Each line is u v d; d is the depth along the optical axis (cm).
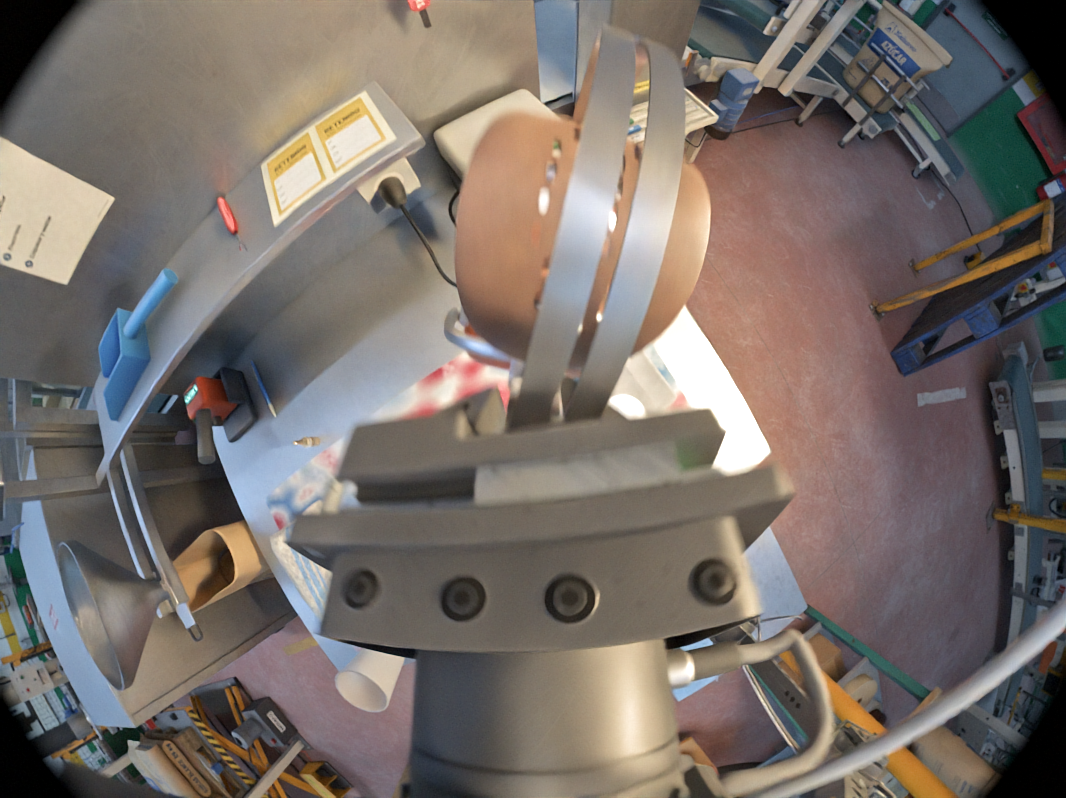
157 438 77.9
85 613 25.7
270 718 126.0
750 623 48.7
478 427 9.0
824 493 124.7
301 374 55.3
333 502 7.2
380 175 39.7
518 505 5.9
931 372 121.0
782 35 58.2
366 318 54.9
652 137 5.0
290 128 28.0
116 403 27.3
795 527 125.1
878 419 123.8
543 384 7.0
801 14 46.9
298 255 47.9
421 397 53.1
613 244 8.0
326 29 19.4
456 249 7.9
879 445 122.9
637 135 64.9
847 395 126.4
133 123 13.1
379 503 8.0
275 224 27.8
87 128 9.1
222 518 91.7
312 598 49.4
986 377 114.2
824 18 49.9
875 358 125.7
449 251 54.5
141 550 44.0
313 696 136.0
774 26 57.2
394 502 7.9
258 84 20.4
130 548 42.0
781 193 134.4
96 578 23.8
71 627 26.7
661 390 50.4
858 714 46.4
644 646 5.1
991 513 106.1
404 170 41.4
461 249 7.8
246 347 56.9
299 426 54.7
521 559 5.5
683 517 5.1
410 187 45.2
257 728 115.2
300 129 29.0
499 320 9.6
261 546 54.2
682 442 6.5
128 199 18.8
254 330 55.1
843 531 122.2
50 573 28.1
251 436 55.6
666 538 5.3
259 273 44.9
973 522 109.3
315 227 45.3
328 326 55.4
